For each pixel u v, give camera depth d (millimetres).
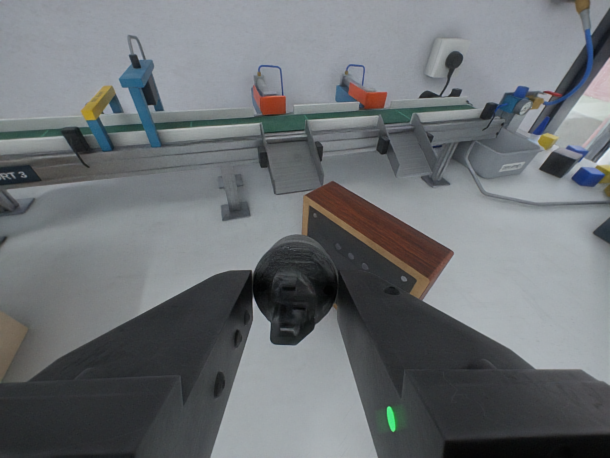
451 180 600
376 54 637
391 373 54
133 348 61
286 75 607
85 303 327
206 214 466
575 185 613
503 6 652
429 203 527
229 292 91
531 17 694
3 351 267
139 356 58
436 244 227
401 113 511
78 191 496
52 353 282
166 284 354
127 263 377
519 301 364
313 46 583
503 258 424
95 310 321
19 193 483
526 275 399
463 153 646
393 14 589
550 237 469
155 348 61
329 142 434
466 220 493
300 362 289
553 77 858
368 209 260
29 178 333
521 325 336
